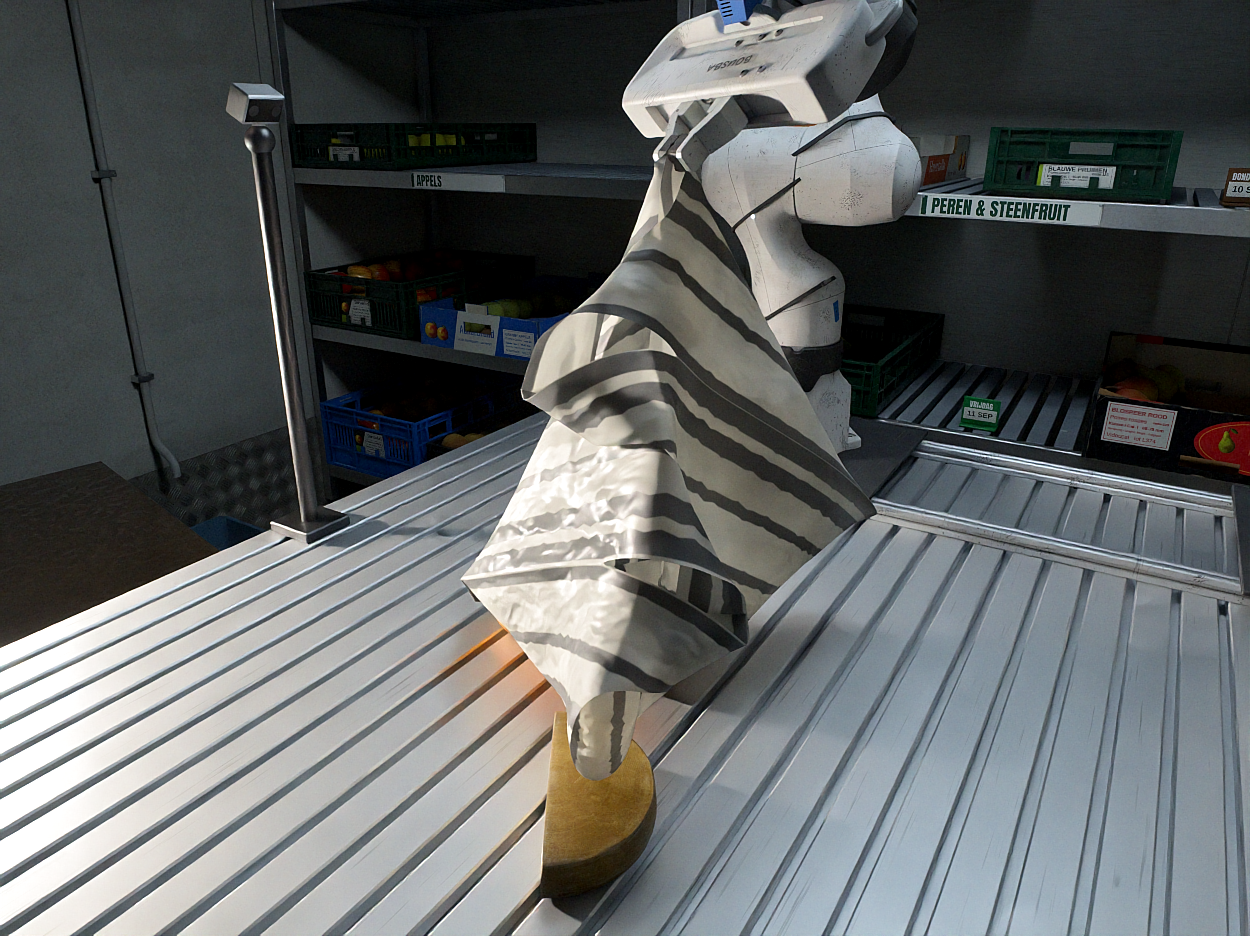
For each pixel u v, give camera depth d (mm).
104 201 2065
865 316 2335
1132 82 1867
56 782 584
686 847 537
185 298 2293
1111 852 531
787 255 1021
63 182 1977
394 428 2555
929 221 2175
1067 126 1956
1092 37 1879
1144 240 1947
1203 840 539
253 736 632
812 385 1058
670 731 640
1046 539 891
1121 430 1541
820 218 1005
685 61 600
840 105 495
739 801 574
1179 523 1003
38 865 517
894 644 748
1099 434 1562
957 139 1953
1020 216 1533
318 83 2514
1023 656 730
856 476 1034
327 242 2654
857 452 1109
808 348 1042
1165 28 1807
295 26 2412
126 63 2044
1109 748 639
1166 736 651
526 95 2668
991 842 540
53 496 1791
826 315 1036
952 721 651
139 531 1639
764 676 704
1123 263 1982
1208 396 1933
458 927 482
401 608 801
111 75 2020
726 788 585
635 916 489
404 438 2535
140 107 2093
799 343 1042
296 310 2605
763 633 776
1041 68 1948
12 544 1585
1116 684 713
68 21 1917
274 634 758
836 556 900
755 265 1046
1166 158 1400
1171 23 1799
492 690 686
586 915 490
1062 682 716
